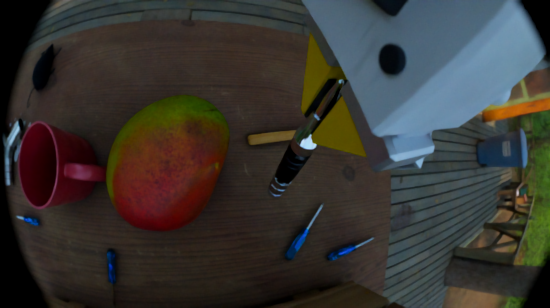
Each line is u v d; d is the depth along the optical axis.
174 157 0.147
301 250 0.288
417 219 1.489
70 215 0.175
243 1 1.106
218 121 0.170
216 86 0.264
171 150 0.147
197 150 0.157
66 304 0.121
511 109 1.765
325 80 0.086
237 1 1.094
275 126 0.288
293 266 0.282
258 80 0.284
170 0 0.940
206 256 0.242
